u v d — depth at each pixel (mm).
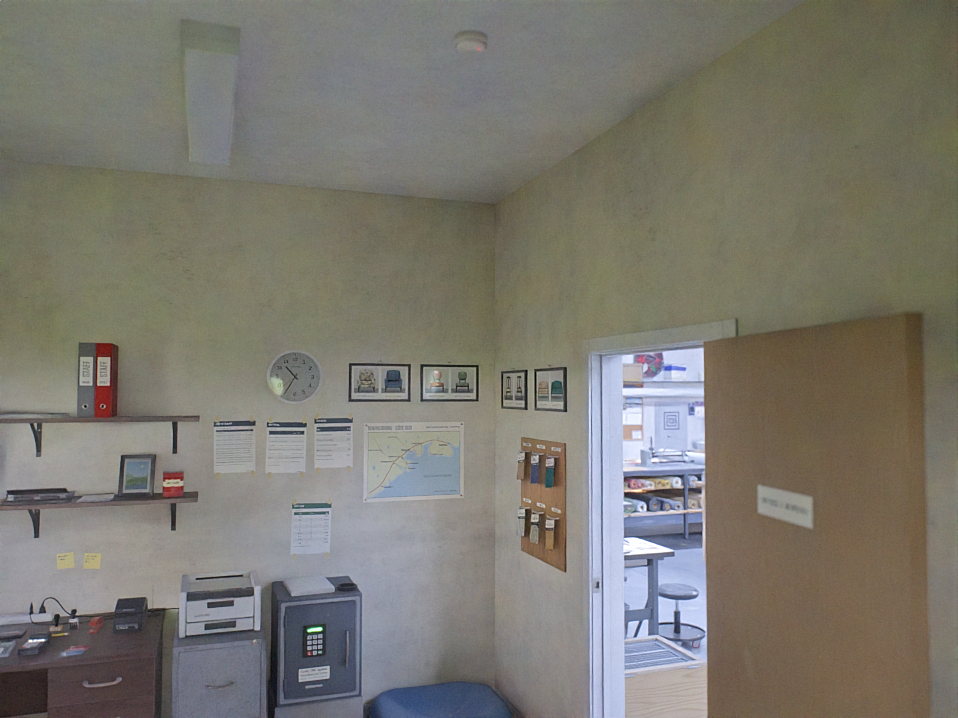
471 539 4506
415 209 4469
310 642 3761
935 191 1820
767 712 2127
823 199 2153
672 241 2853
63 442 3808
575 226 3613
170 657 3935
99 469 3858
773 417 2110
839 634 1819
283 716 3727
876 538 1694
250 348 4127
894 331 1644
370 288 4361
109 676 3219
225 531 4048
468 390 4527
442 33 2440
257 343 4140
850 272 2058
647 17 2334
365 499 4300
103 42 2507
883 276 1957
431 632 4403
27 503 3526
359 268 4344
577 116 3171
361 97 2971
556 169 3822
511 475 4323
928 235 1836
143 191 3977
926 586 1597
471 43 2430
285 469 4163
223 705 3422
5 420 3491
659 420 12215
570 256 3658
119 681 3228
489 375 4584
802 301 2223
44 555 3761
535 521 3876
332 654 3809
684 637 5442
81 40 2493
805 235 2216
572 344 3624
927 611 1595
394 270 4412
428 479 4430
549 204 3894
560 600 3703
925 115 1849
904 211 1901
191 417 3759
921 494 1603
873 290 1986
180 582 3964
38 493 3584
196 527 4001
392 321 4396
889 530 1654
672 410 12304
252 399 4120
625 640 4062
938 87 1817
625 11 2297
